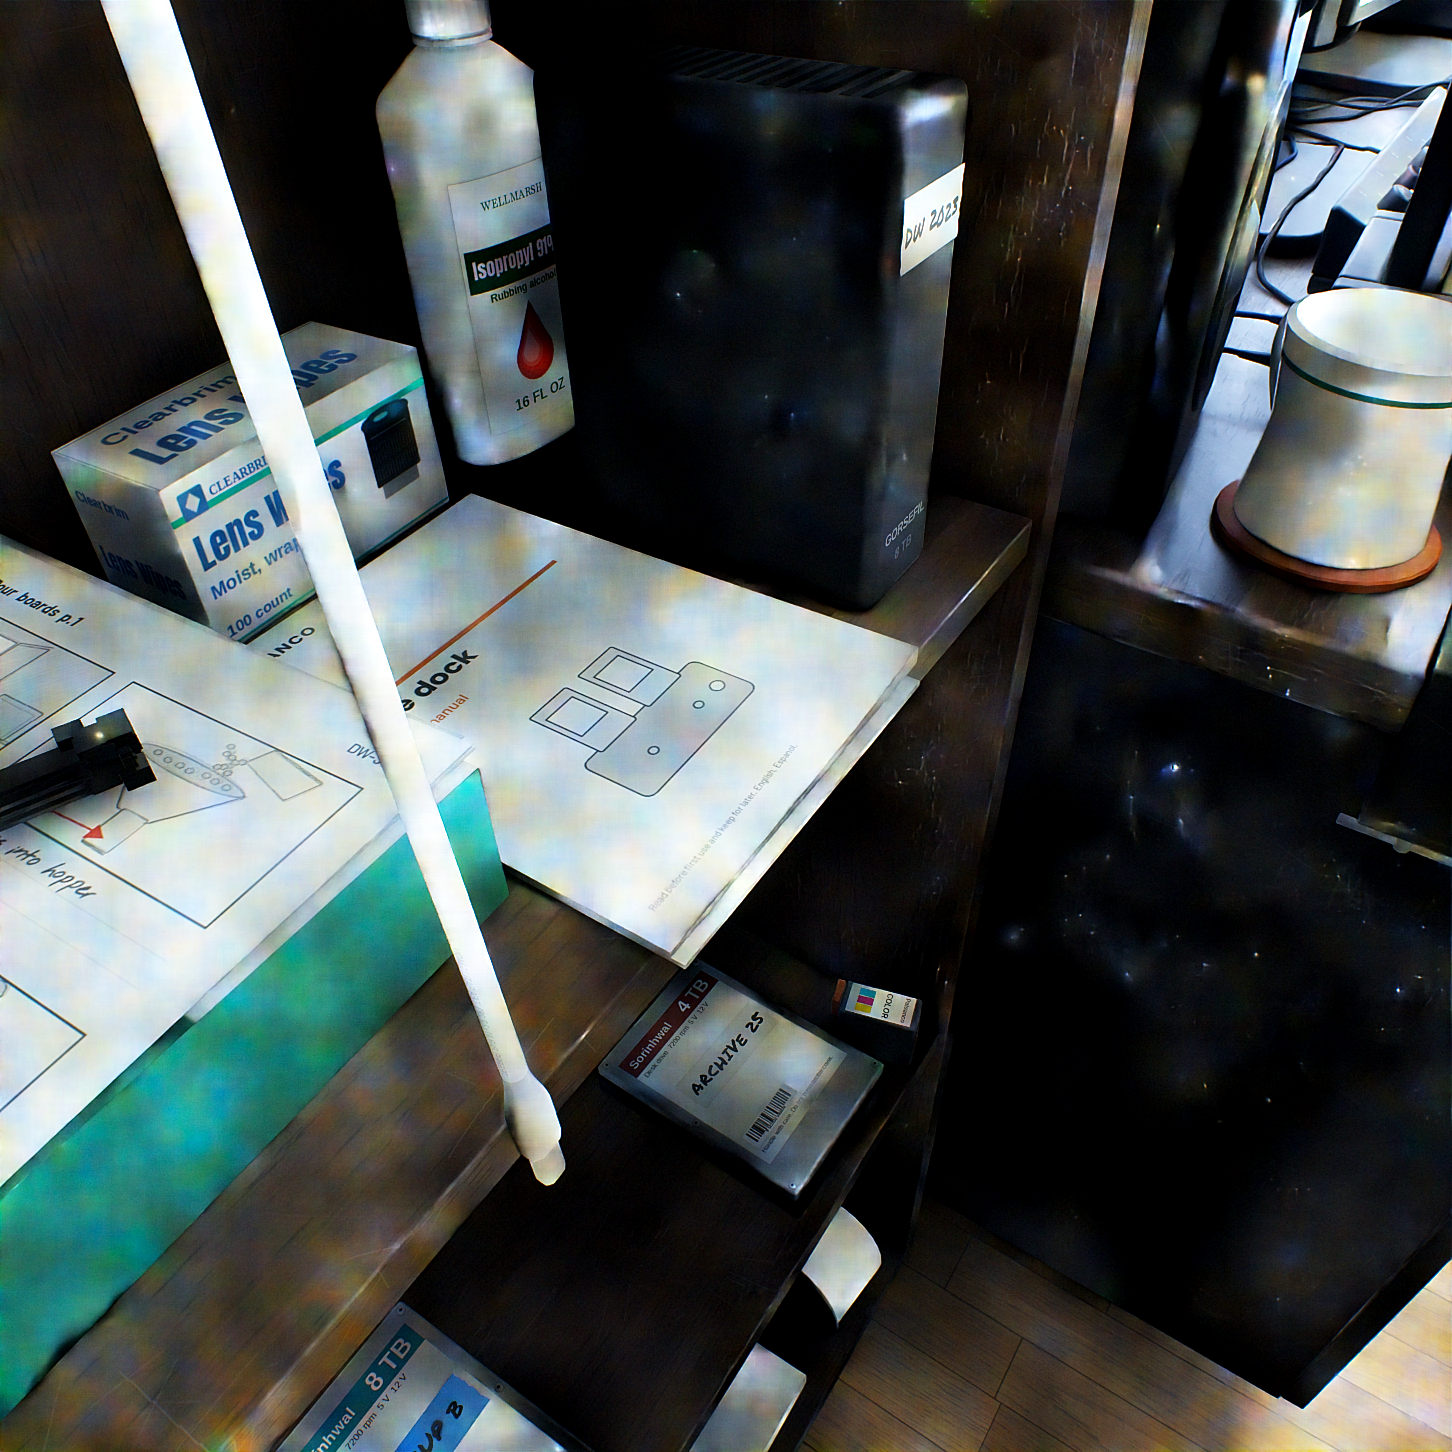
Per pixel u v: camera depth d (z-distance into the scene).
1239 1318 0.855
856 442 0.372
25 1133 0.214
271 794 0.282
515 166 0.443
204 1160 0.252
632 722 0.370
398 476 0.457
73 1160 0.219
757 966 0.762
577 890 0.319
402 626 0.413
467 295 0.456
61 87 0.373
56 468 0.419
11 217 0.375
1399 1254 0.711
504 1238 0.630
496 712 0.376
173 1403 0.227
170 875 0.263
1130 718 0.593
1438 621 0.472
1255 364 0.658
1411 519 0.476
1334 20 1.197
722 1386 0.571
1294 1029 0.652
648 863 0.325
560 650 0.399
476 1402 0.543
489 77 0.417
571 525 0.472
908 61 0.389
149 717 0.306
